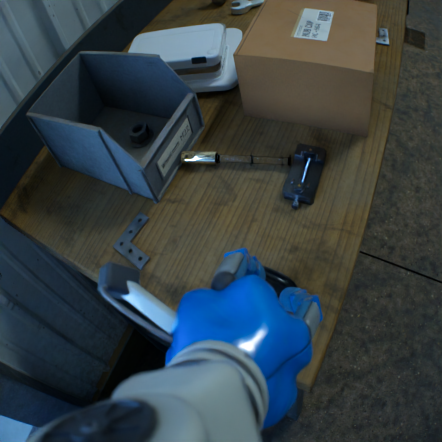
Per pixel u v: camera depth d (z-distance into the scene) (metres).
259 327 0.199
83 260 0.501
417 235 1.310
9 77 0.588
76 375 1.023
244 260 0.283
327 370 1.151
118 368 1.191
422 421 0.969
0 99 0.590
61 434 0.096
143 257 0.477
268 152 0.527
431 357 1.071
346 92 0.458
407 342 1.124
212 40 0.595
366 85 0.434
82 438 0.089
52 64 0.680
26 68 0.622
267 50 0.475
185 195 0.519
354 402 1.074
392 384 1.068
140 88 0.574
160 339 1.100
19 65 0.604
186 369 0.148
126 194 0.545
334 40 0.462
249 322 0.202
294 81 0.481
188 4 0.831
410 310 1.177
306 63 0.449
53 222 0.551
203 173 0.532
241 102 0.593
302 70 0.461
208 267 0.455
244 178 0.512
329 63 0.437
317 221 0.455
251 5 0.747
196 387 0.130
